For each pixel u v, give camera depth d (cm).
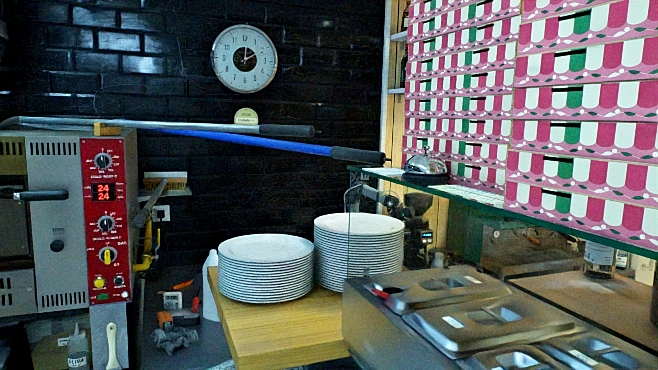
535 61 54.7
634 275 288.2
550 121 53.4
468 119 80.8
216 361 148.0
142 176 226.8
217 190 241.4
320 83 253.4
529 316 88.8
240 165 243.8
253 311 131.2
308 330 120.4
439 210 296.5
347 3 251.9
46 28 202.7
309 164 258.3
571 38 50.0
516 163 58.2
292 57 245.2
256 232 253.0
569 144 51.0
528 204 56.5
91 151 126.5
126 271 134.8
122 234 132.8
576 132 50.1
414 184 80.1
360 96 263.4
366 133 268.4
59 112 209.2
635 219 44.0
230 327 121.0
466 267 123.2
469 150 80.4
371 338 98.1
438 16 87.8
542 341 81.6
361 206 274.8
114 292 134.5
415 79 96.0
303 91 250.3
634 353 75.5
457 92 83.0
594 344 80.3
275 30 239.6
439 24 87.6
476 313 90.9
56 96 207.7
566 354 75.0
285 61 244.1
